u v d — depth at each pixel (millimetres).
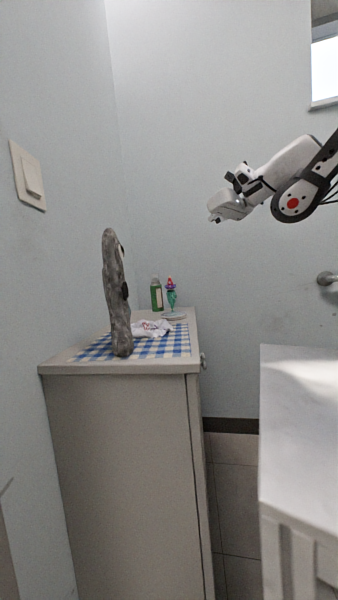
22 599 305
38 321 381
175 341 422
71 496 395
